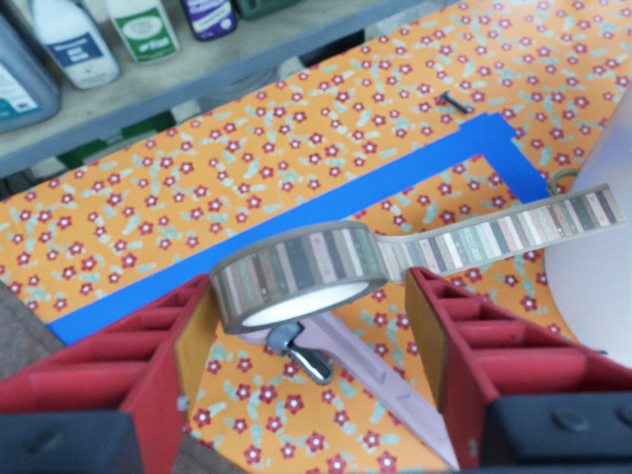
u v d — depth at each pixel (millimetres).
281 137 493
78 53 938
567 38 521
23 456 68
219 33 1041
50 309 432
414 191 456
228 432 378
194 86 1018
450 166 464
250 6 1082
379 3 1066
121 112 990
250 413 383
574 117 478
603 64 503
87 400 90
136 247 452
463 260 152
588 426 71
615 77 495
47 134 975
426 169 465
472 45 526
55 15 870
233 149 491
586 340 374
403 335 400
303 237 108
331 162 476
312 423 376
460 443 92
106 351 101
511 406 75
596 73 498
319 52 1548
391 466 360
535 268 416
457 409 93
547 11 539
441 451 346
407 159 471
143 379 84
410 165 468
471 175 459
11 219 474
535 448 67
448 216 442
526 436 69
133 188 479
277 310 138
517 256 422
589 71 500
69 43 915
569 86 494
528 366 90
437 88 505
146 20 943
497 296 408
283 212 456
